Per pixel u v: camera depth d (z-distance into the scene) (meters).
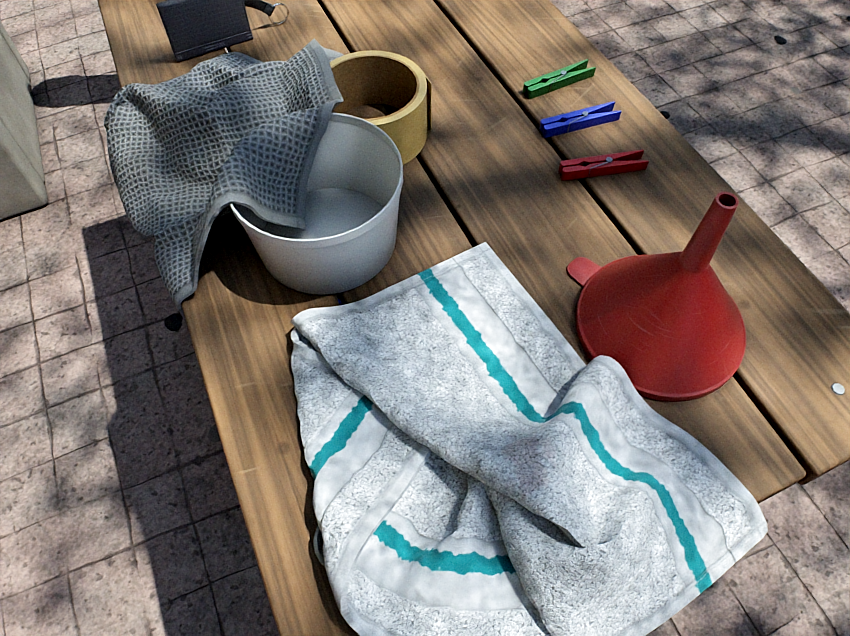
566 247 0.477
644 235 0.481
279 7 0.650
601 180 0.512
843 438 0.392
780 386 0.412
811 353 0.425
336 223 0.489
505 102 0.564
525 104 0.563
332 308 0.434
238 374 0.426
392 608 0.340
